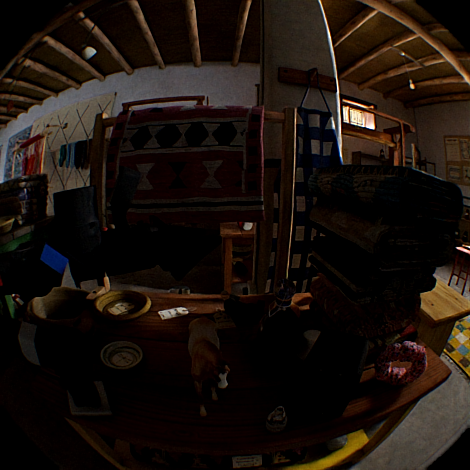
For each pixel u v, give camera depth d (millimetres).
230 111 621
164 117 606
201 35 2294
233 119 626
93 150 606
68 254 224
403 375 339
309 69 730
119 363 405
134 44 2201
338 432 267
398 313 449
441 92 2207
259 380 417
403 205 314
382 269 369
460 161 2575
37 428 288
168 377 405
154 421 286
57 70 1966
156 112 600
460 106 2052
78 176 3361
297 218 861
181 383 394
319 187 594
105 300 635
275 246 850
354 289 418
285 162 673
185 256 308
